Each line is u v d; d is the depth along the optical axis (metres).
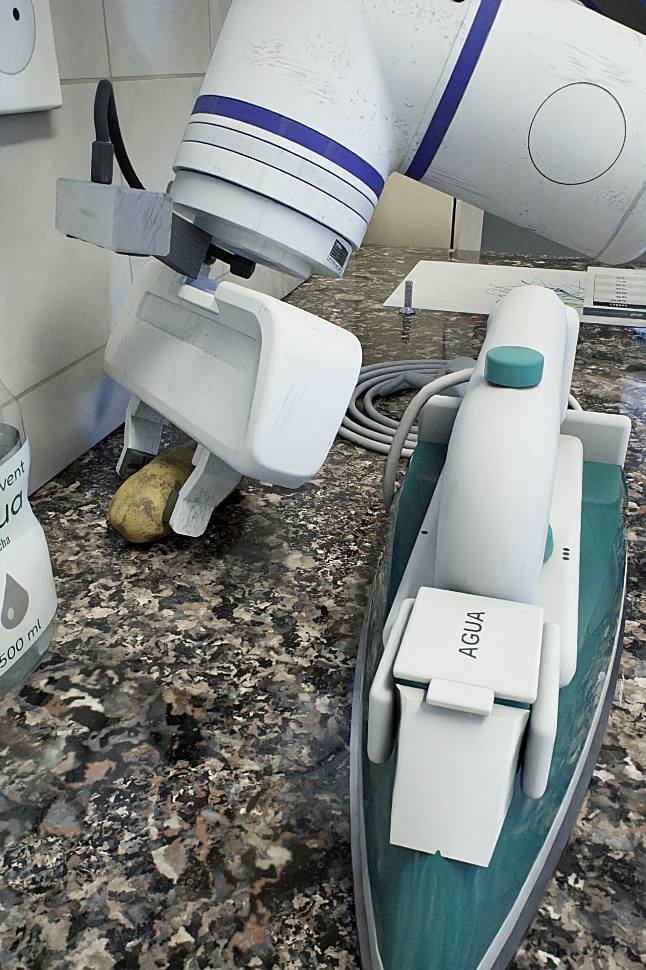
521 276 0.928
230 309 0.365
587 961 0.229
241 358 0.367
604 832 0.266
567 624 0.258
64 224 0.389
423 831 0.201
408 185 1.064
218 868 0.254
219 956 0.229
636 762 0.293
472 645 0.216
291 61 0.354
